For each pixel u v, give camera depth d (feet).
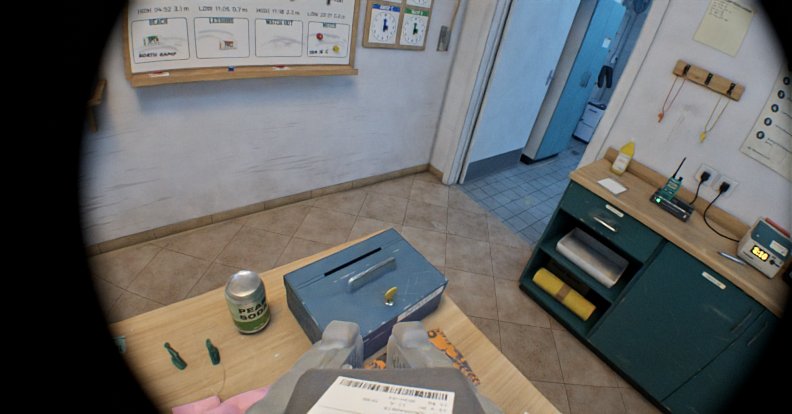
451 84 8.485
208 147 5.389
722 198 4.639
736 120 4.281
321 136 6.885
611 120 5.686
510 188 10.184
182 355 1.564
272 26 5.016
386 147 8.339
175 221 5.606
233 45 4.753
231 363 1.621
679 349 4.263
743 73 4.061
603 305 6.261
